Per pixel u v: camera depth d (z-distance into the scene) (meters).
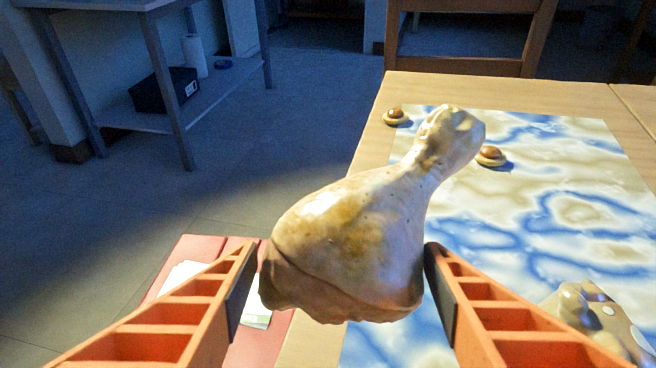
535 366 0.093
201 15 2.674
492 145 0.477
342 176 1.709
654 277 0.307
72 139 1.812
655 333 0.268
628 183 0.405
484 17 3.772
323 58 3.022
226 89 2.064
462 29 3.539
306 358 0.263
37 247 1.413
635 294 0.294
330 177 1.706
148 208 1.574
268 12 3.731
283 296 0.141
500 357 0.084
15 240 1.448
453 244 0.343
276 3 3.887
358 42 3.332
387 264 0.120
